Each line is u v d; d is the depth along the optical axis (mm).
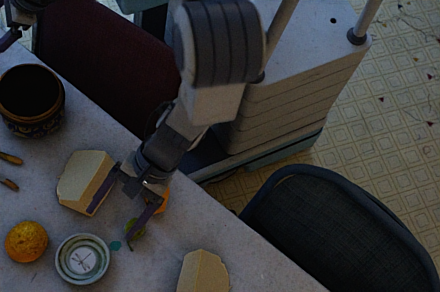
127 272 1187
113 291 1169
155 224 1233
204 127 800
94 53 1384
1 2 1204
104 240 1204
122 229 1218
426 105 2334
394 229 1242
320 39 1605
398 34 2447
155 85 1360
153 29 1812
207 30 648
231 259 1230
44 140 1266
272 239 1441
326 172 1276
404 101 2325
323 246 1361
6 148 1246
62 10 1345
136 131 1506
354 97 2297
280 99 1647
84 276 1160
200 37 646
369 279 1327
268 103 1631
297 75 1556
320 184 1303
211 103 736
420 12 2510
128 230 1109
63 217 1210
